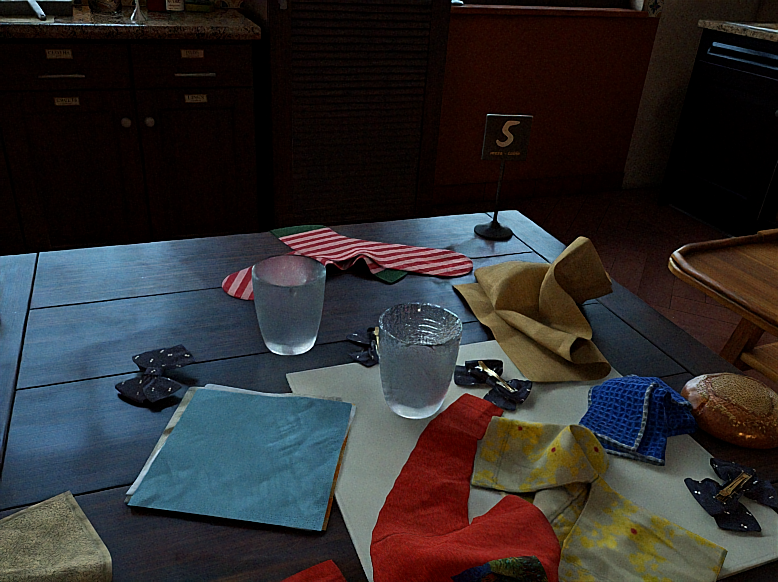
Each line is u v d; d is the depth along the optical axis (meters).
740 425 0.703
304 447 0.658
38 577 0.489
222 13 2.475
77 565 0.505
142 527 0.570
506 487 0.624
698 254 1.101
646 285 2.726
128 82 2.177
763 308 0.921
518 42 3.135
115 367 0.768
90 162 2.252
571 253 0.836
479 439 0.680
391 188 2.707
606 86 3.420
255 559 0.548
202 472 0.624
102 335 0.824
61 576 0.494
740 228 3.181
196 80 2.246
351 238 1.115
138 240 2.434
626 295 0.998
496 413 0.722
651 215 3.439
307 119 2.453
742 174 3.059
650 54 3.422
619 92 3.465
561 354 0.795
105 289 0.924
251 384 0.754
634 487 0.639
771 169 2.917
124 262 0.999
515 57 3.166
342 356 0.814
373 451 0.662
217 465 0.633
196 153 2.361
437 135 2.657
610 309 0.958
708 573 0.549
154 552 0.548
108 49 2.112
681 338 0.898
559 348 0.798
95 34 2.058
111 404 0.710
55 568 0.499
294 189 2.561
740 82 3.009
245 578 0.532
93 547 0.539
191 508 0.586
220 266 1.006
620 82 3.438
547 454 0.633
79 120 2.183
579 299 0.899
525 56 3.182
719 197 3.194
